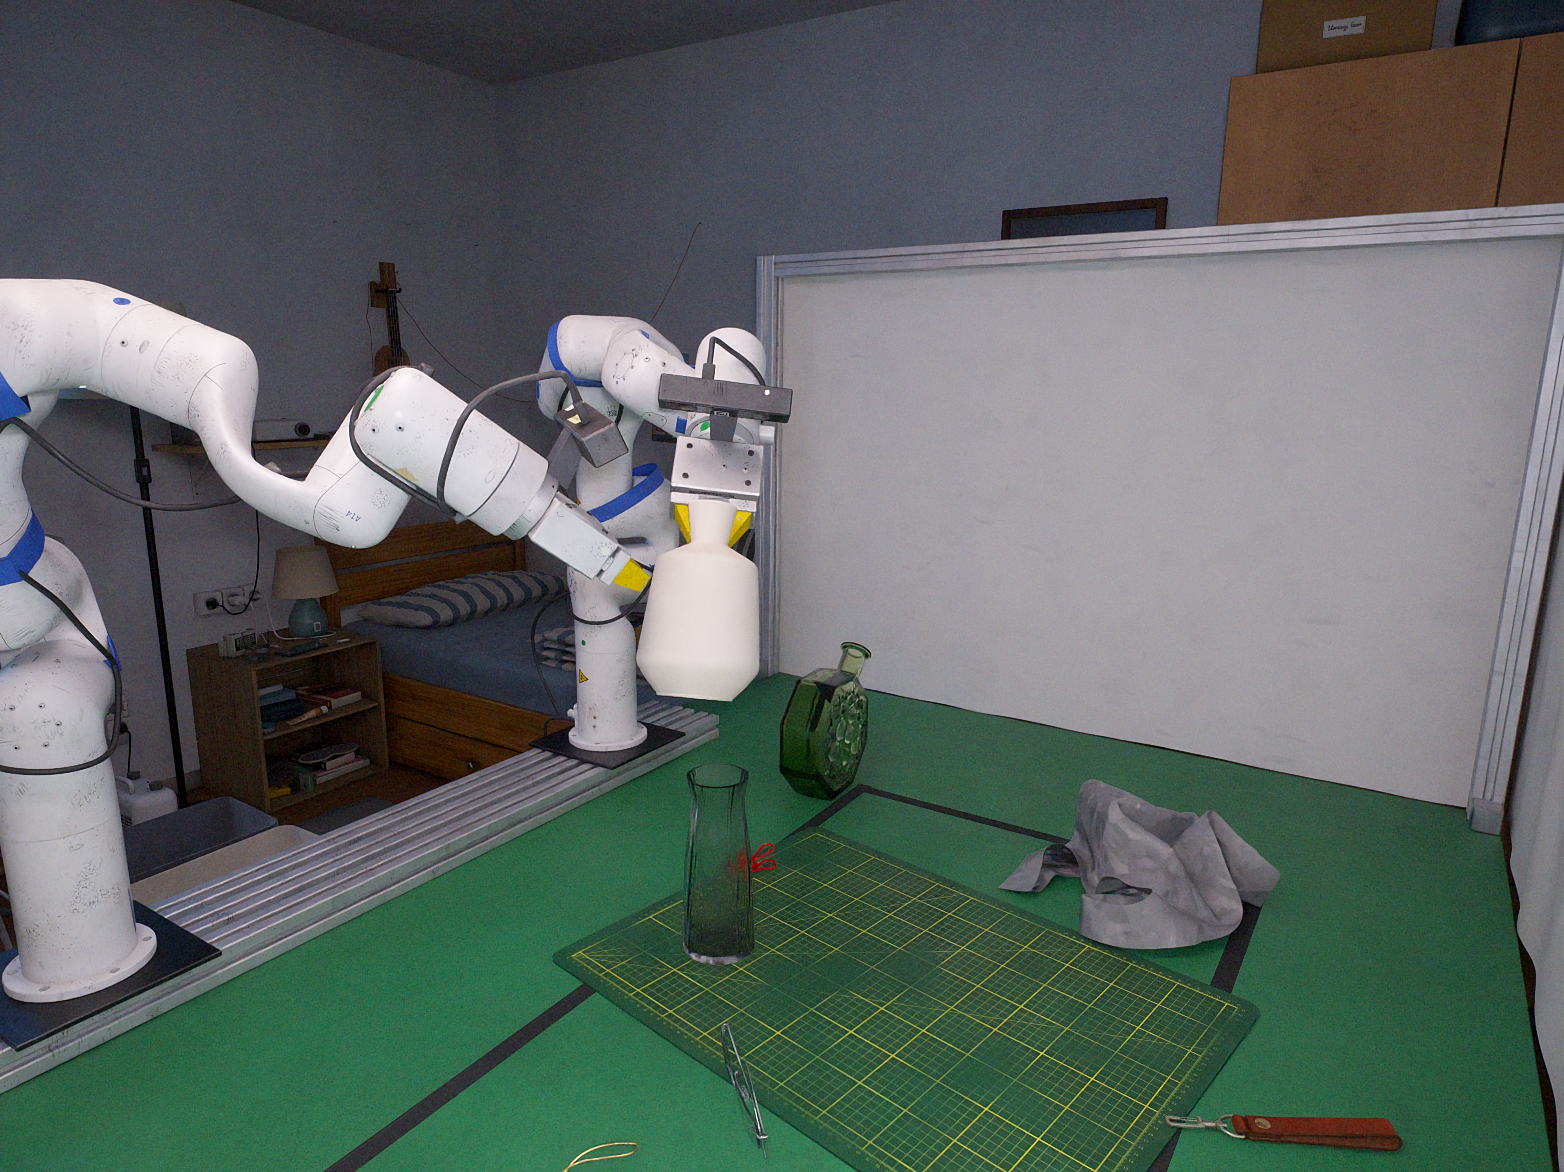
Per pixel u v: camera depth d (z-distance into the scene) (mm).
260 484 759
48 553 909
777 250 3422
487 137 3989
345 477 768
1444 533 1437
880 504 1933
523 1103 865
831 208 3285
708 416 977
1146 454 1647
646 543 1575
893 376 1870
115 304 787
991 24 2908
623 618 1543
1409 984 1049
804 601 2062
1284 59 2111
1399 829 1411
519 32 3363
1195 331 1576
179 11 2985
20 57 2671
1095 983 1040
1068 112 2835
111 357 777
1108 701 1752
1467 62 1885
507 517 778
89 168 2838
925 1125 840
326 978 1040
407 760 3477
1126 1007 1001
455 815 1334
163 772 3221
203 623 3271
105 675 975
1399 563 1476
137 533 3066
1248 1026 973
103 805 940
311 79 3351
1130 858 1219
